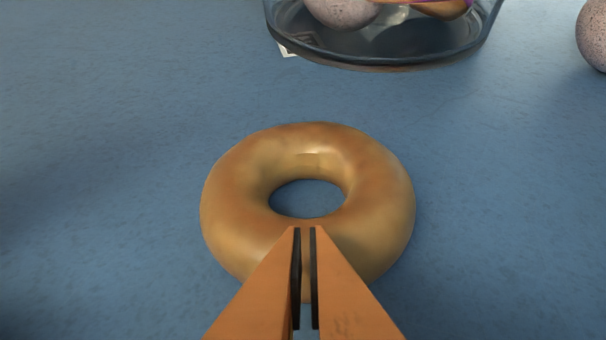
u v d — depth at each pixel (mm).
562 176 213
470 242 180
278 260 100
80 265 171
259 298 81
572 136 240
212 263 172
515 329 149
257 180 171
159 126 249
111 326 151
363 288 84
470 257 174
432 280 165
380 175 166
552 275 167
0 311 155
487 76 296
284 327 74
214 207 156
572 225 187
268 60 317
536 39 345
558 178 212
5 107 265
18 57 321
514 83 288
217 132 244
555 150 230
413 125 249
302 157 189
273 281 89
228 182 164
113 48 334
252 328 71
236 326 72
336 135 188
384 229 145
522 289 162
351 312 75
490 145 233
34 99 273
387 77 296
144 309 156
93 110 263
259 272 93
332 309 76
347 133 189
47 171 217
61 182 210
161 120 254
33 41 344
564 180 211
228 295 160
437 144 234
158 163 222
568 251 176
